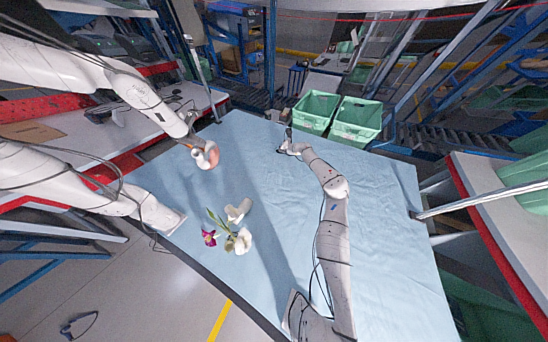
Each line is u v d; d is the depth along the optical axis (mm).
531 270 740
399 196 918
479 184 1027
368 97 2180
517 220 882
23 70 298
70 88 332
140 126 1304
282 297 589
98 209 460
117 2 1455
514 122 2324
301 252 689
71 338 1165
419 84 1393
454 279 1219
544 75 2217
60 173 378
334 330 314
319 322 326
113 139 1177
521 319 1175
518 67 2455
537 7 2642
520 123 2265
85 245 1479
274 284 612
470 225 1334
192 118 588
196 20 3455
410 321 580
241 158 1083
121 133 1229
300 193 901
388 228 785
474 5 1736
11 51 289
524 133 2324
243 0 1569
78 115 1340
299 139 1264
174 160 1042
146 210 580
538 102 2378
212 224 758
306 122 1414
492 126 2358
